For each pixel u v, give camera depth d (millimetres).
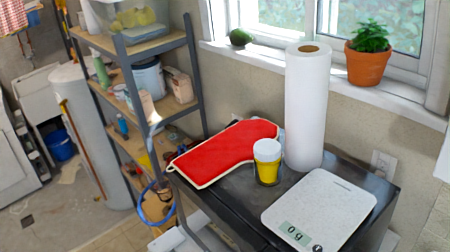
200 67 1360
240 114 1264
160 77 1442
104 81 1600
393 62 751
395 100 683
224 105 1335
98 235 2297
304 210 579
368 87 747
